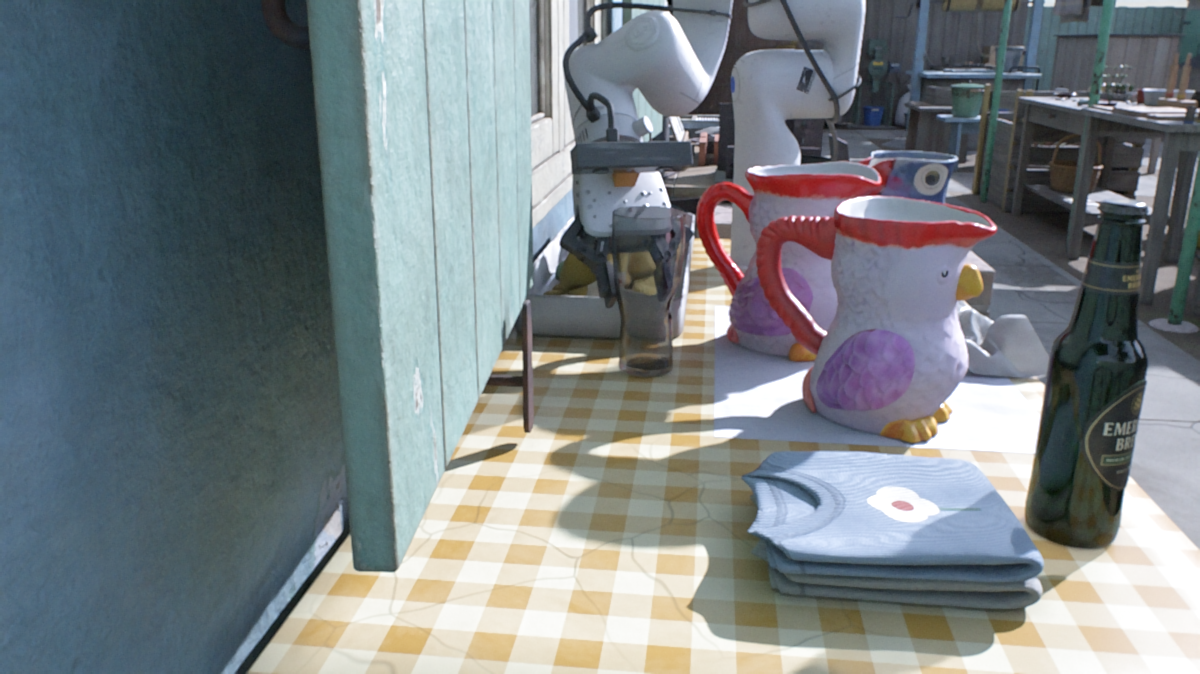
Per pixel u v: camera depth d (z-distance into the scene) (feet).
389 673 1.671
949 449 2.596
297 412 2.017
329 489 2.209
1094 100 15.425
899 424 2.640
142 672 1.483
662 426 2.742
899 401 2.602
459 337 1.889
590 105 3.306
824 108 4.354
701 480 2.407
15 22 1.162
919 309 2.554
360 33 1.212
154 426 1.491
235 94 1.701
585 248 3.225
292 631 1.788
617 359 3.312
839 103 4.339
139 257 1.434
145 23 1.426
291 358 1.977
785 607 1.871
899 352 2.566
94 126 1.317
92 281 1.326
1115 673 1.680
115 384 1.387
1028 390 3.037
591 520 2.205
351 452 1.384
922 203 2.789
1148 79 25.588
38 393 1.227
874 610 1.862
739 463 2.505
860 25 4.194
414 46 1.482
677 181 8.153
